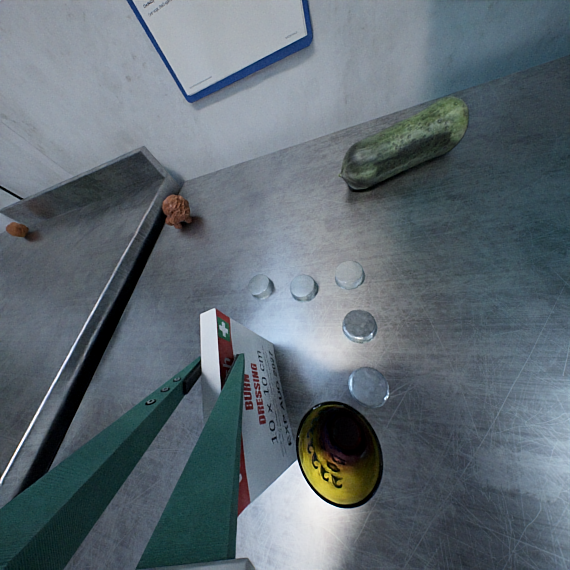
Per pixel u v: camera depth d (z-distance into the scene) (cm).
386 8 26.1
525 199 19.5
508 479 12.3
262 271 26.5
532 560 10.8
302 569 13.4
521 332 15.2
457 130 22.0
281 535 14.5
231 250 30.4
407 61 30.1
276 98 35.2
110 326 32.5
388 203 24.7
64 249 45.3
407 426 14.9
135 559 16.8
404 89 32.8
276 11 26.4
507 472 12.4
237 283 27.0
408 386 16.0
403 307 18.7
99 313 31.3
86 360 29.3
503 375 14.5
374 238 23.1
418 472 13.7
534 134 22.4
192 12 27.1
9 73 35.1
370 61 30.4
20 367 30.1
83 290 34.3
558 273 16.1
